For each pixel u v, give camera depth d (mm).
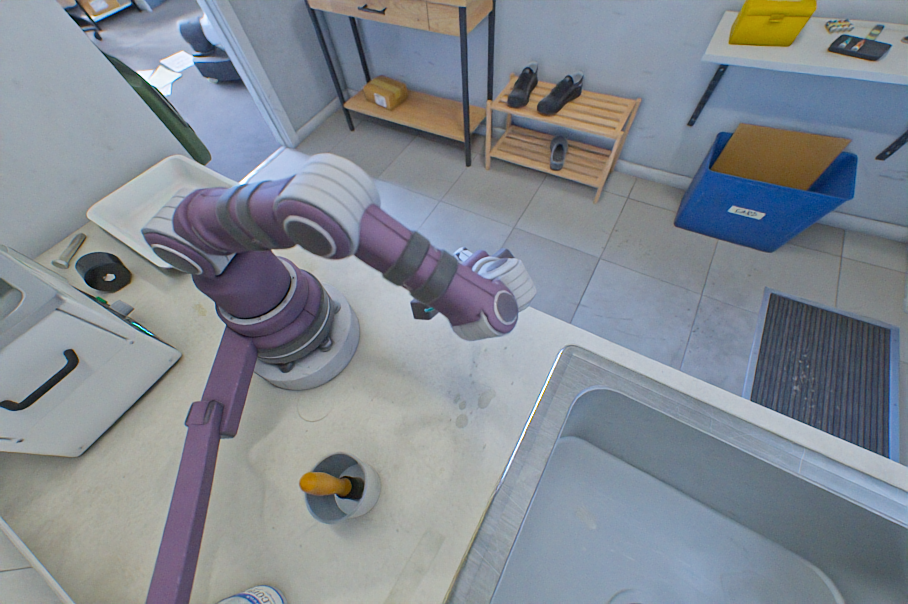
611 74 1619
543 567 595
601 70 1627
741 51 1168
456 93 2102
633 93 1634
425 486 446
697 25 1362
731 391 1329
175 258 319
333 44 2284
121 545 445
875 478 412
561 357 511
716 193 1500
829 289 1502
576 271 1655
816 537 506
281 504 450
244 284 372
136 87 815
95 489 481
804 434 441
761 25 1135
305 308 448
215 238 291
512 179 2000
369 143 2283
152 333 563
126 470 489
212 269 337
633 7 1410
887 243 1588
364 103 2183
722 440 444
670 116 1632
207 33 2604
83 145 704
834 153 1424
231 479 470
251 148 2366
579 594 574
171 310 619
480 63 1886
